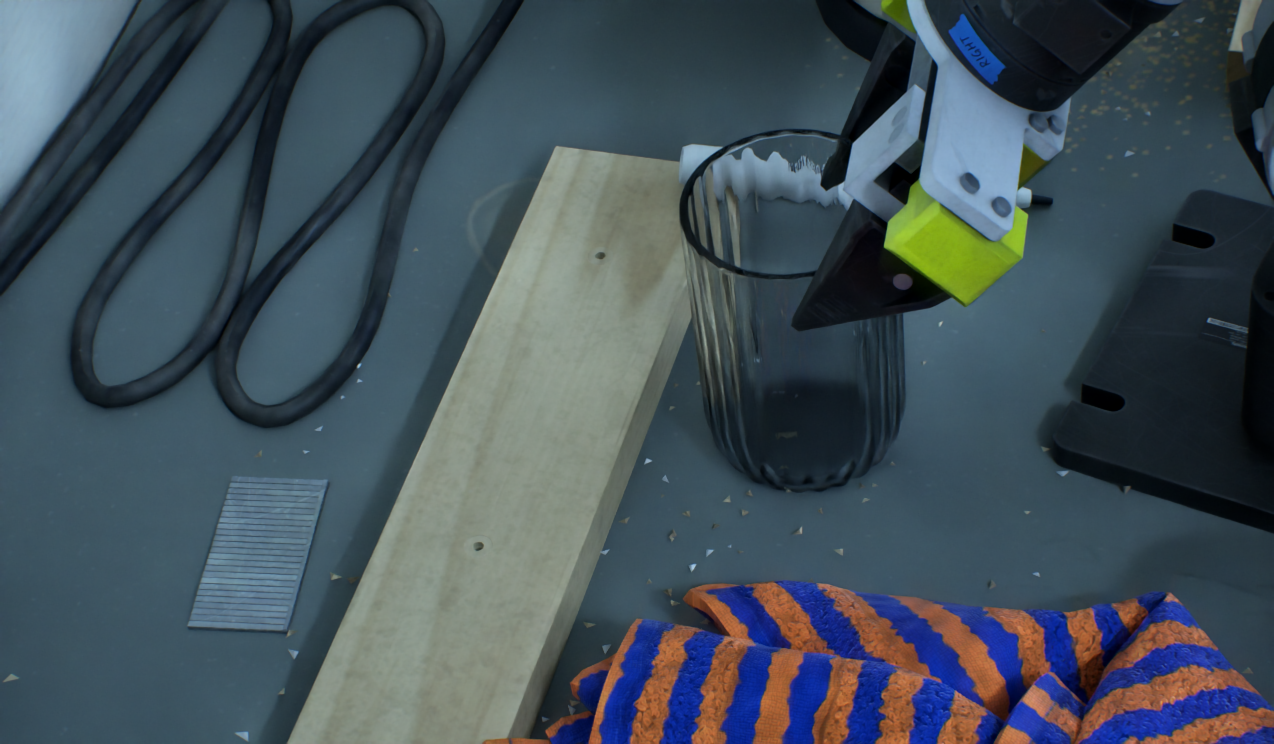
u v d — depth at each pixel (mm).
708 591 898
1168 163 1044
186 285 1046
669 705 855
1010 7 818
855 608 884
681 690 858
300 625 935
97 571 958
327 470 979
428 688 889
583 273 1005
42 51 1091
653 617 925
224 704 916
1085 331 992
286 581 946
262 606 940
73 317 1040
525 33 1124
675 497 958
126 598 949
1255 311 905
